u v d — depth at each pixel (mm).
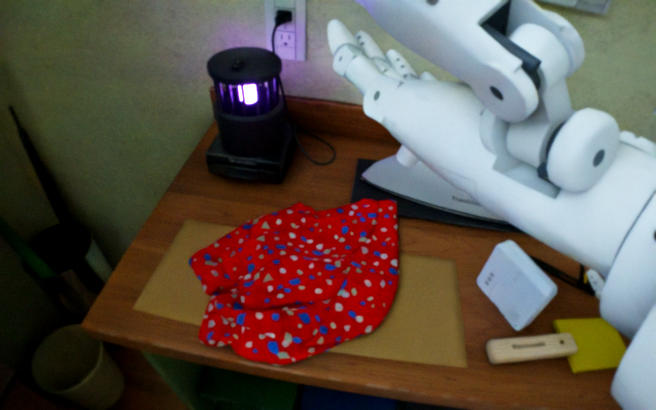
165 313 467
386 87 137
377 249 543
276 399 811
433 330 474
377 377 429
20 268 1036
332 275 497
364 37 206
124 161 922
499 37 68
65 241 1122
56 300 1026
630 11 526
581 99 641
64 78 768
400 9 77
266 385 831
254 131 589
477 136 100
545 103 74
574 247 85
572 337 455
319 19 617
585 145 71
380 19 88
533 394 421
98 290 1084
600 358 447
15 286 1021
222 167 633
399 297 505
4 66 763
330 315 446
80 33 688
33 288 1094
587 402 414
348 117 723
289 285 478
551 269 548
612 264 79
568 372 440
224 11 628
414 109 120
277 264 500
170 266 517
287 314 437
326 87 703
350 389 438
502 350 441
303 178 661
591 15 542
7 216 970
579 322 483
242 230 567
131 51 704
